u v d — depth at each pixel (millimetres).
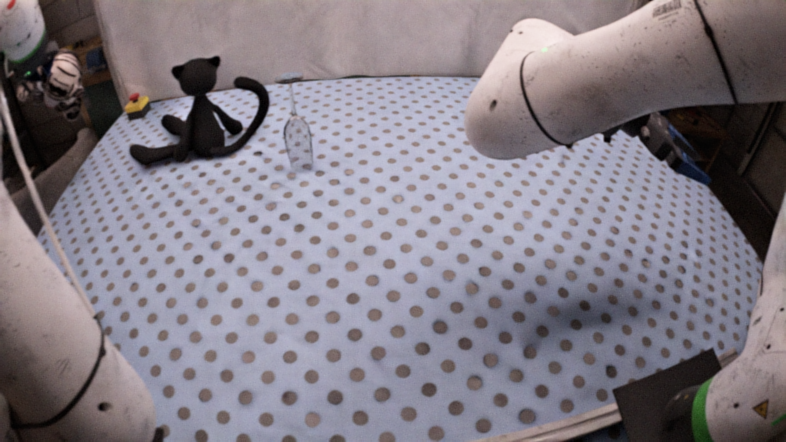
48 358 143
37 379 131
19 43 294
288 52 1066
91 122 1393
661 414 379
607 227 697
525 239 668
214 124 793
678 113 2008
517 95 329
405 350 508
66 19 1369
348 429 421
